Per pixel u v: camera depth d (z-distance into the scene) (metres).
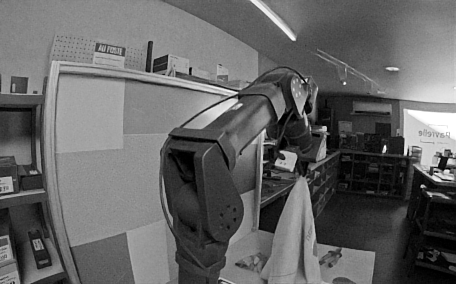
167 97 0.612
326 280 0.633
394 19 1.129
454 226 1.472
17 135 0.717
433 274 1.457
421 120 3.839
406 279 1.444
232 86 1.712
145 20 1.248
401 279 1.458
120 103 0.497
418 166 2.636
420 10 0.973
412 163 3.745
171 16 1.415
